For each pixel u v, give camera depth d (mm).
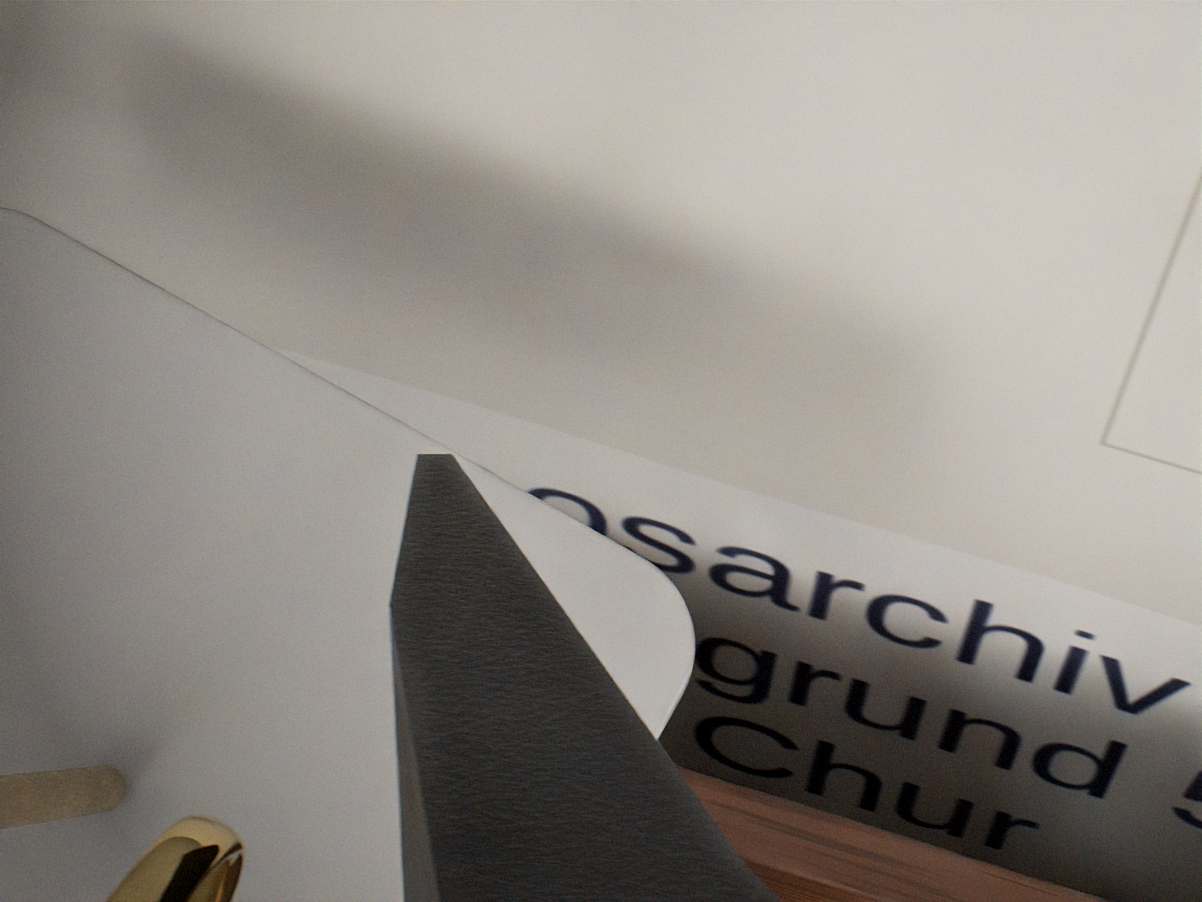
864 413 227
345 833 195
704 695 276
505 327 231
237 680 196
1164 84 185
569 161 210
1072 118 191
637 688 197
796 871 239
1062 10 183
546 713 104
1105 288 205
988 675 257
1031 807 277
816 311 217
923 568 245
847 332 218
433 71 206
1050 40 185
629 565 198
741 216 210
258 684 196
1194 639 242
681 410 234
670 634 198
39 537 197
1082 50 185
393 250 226
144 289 199
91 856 194
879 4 187
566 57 200
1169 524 229
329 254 229
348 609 197
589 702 104
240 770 195
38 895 194
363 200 222
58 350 198
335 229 226
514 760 100
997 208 201
